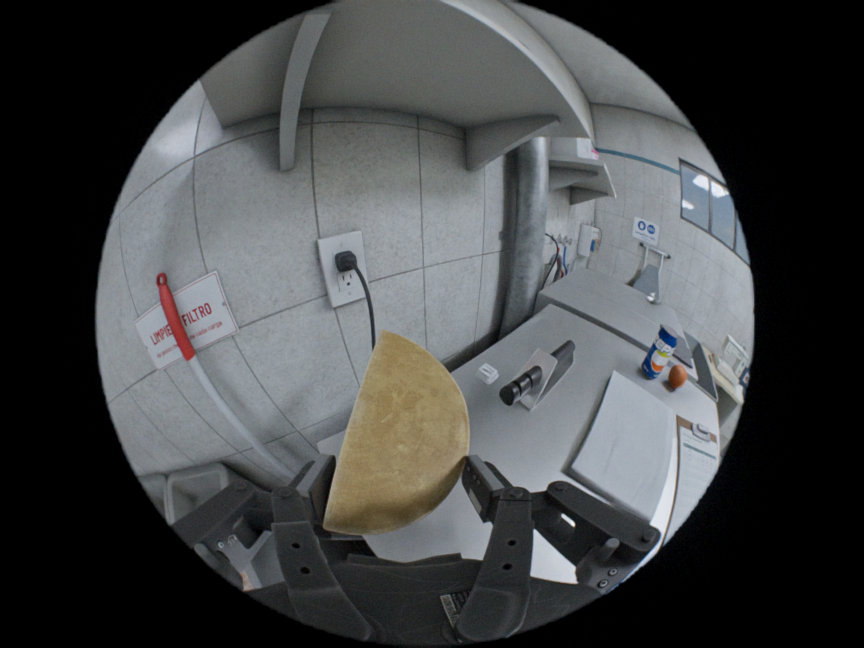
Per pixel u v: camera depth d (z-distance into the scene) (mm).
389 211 332
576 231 1017
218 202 150
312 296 312
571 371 328
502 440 235
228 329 227
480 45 57
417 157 308
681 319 764
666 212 641
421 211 370
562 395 284
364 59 80
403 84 147
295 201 231
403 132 267
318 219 266
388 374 123
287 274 271
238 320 239
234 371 254
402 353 140
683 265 648
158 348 124
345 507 59
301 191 229
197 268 163
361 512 59
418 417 105
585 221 1117
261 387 300
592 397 265
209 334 204
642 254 1017
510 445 227
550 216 706
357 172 265
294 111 100
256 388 293
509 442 231
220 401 212
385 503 65
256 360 280
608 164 923
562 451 200
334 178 249
